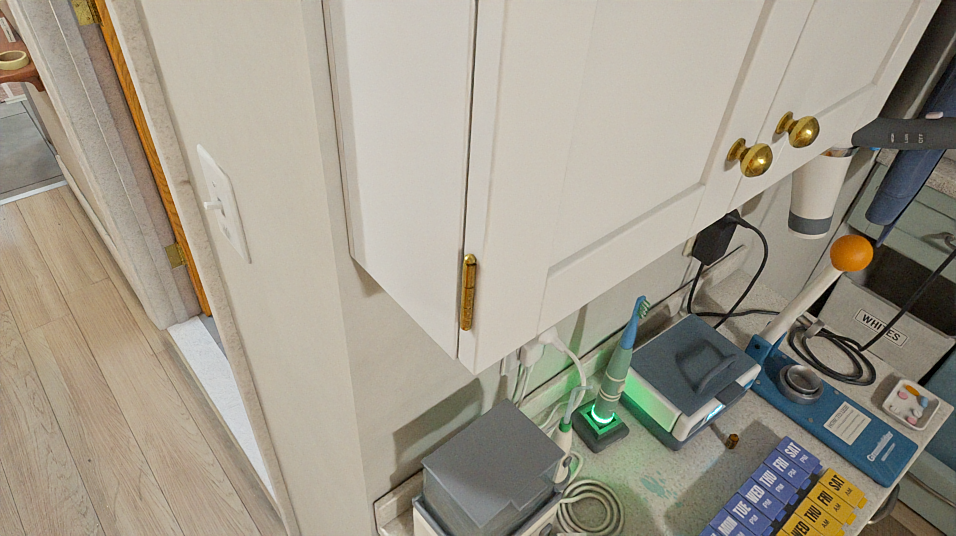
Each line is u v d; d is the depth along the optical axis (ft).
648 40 1.080
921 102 4.614
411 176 1.161
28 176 8.582
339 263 1.576
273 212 1.800
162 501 5.453
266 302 2.352
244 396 3.457
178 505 5.434
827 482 2.691
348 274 1.621
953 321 6.189
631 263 1.527
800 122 1.588
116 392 6.209
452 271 1.191
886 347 5.448
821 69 1.679
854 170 4.464
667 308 3.333
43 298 7.029
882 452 2.861
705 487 2.753
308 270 1.770
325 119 1.305
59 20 4.582
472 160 0.995
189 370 6.444
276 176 1.644
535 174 1.045
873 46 1.843
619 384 2.627
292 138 1.441
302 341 2.170
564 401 3.017
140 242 6.038
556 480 2.412
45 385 6.222
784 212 3.913
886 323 5.351
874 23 1.742
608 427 2.828
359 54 1.123
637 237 1.462
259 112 1.541
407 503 2.571
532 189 1.065
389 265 1.412
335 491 2.865
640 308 2.348
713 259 3.080
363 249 1.493
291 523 4.558
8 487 5.465
